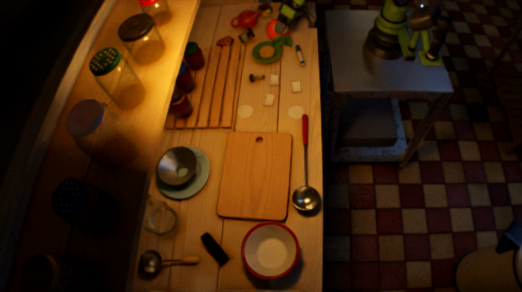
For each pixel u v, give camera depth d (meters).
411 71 1.181
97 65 0.508
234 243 0.908
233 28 1.335
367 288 1.532
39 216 0.515
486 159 1.776
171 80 0.630
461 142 1.850
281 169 0.978
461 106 1.972
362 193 1.775
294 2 1.033
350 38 1.292
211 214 0.956
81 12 0.327
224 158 1.041
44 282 0.339
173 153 1.004
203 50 1.250
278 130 1.069
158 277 0.878
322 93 1.932
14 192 0.240
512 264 1.001
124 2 0.797
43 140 0.582
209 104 1.115
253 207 0.931
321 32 2.404
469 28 2.320
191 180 1.009
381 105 1.738
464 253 1.541
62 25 0.321
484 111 1.935
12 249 0.483
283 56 1.224
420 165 1.812
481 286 1.220
